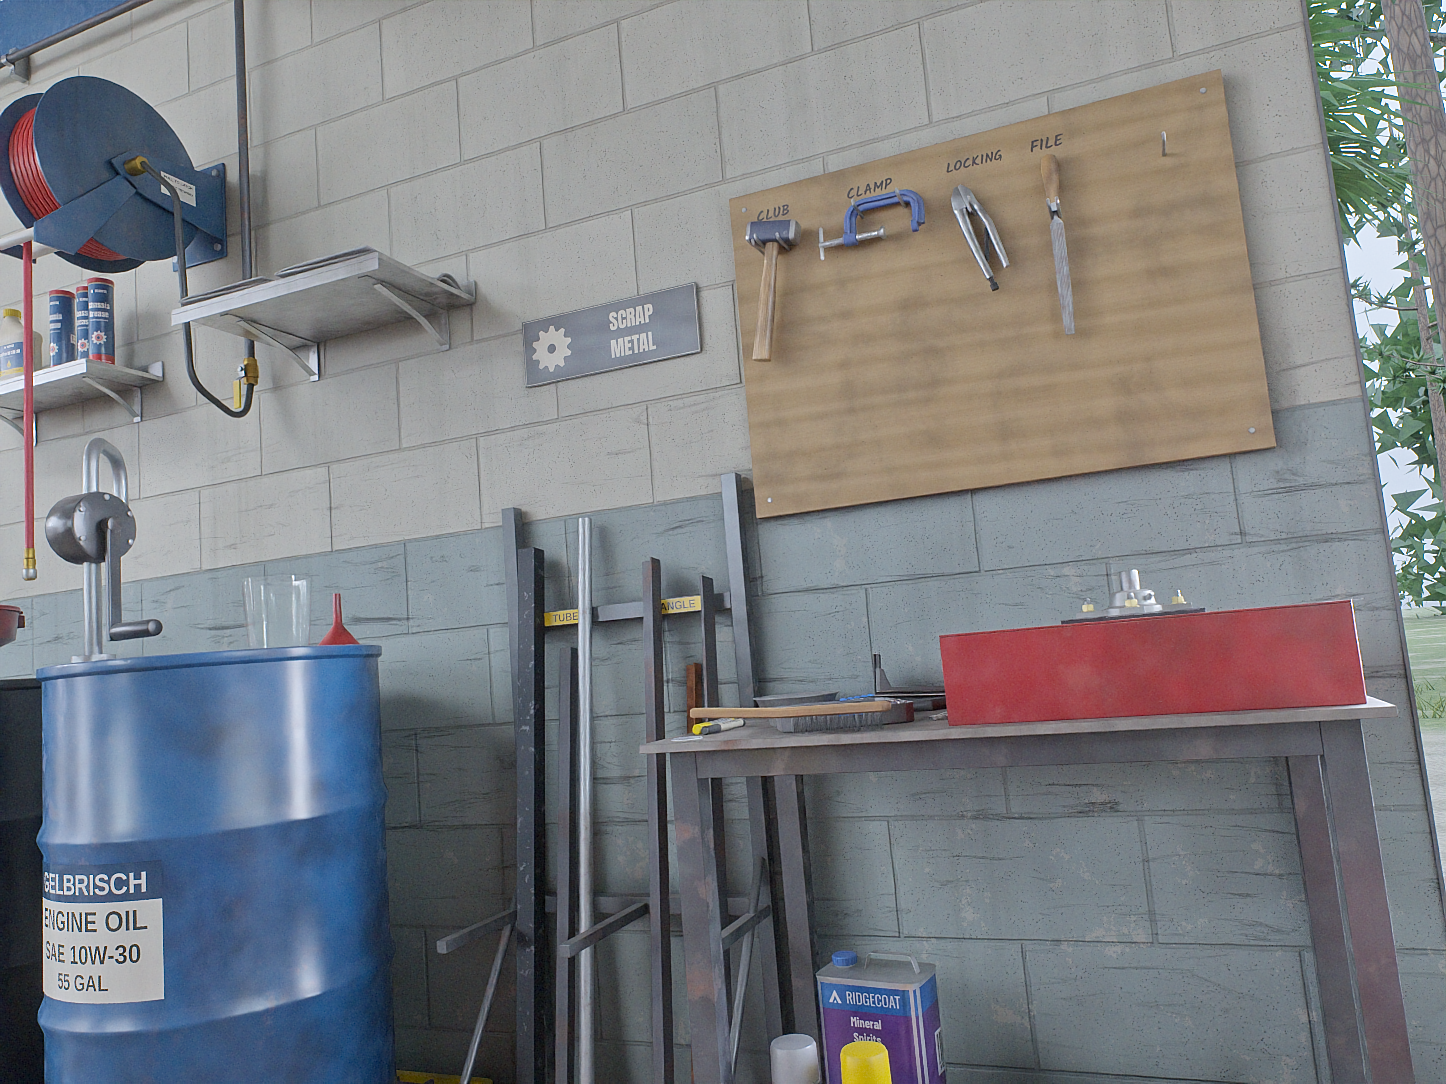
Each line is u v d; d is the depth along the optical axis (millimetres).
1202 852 1581
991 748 1254
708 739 1401
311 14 2434
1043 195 1725
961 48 1820
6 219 2819
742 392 1935
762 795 1826
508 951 2041
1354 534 1534
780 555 1882
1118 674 1214
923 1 1854
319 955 1697
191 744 1629
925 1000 1526
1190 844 1588
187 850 1607
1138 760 1190
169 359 2533
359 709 1848
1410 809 1482
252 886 1638
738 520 1882
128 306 2604
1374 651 1514
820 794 1820
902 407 1791
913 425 1782
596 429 2051
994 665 1269
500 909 2055
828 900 1800
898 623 1789
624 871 1956
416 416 2227
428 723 2155
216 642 2404
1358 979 1092
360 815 1811
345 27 2389
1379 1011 1083
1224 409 1595
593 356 2058
